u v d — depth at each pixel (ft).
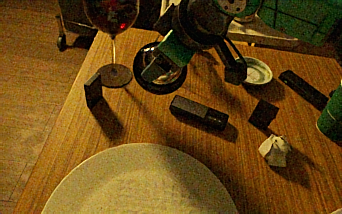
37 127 4.315
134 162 1.340
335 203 1.373
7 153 3.942
